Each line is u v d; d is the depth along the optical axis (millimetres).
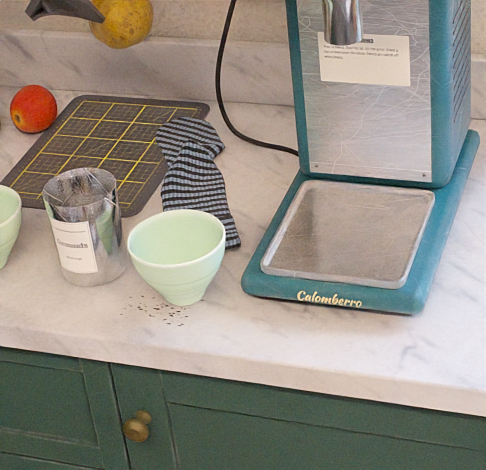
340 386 1345
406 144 1488
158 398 1477
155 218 1470
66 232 1460
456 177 1545
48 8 1598
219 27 1810
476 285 1429
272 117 1797
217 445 1499
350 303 1388
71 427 1567
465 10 1491
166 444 1517
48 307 1480
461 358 1330
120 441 1541
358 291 1381
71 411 1550
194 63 1830
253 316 1425
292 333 1393
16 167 1752
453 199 1510
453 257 1478
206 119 1813
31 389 1552
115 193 1466
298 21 1444
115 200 1468
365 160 1519
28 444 1602
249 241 1548
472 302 1405
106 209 1455
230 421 1469
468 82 1562
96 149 1770
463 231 1519
